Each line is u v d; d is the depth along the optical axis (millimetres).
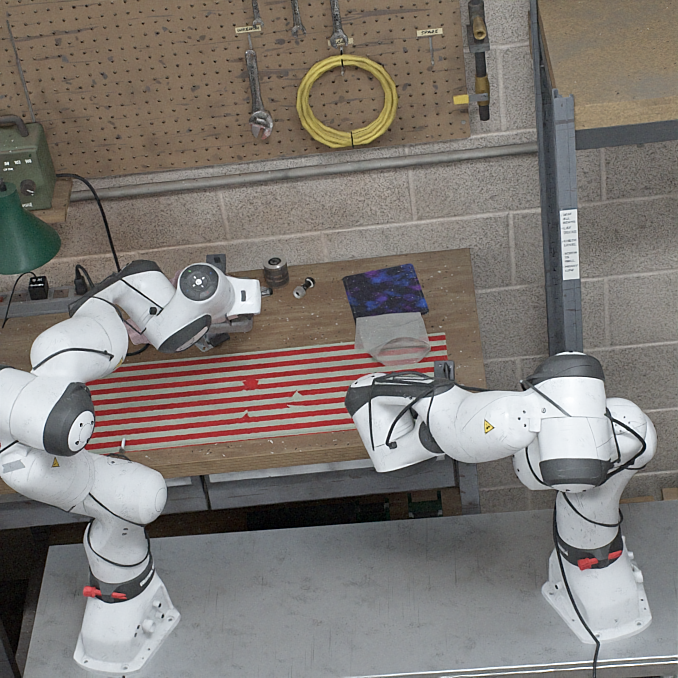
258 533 3448
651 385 4070
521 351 3997
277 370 3543
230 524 4184
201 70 3493
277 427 3408
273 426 3411
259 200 3721
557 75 3100
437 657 3151
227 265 3827
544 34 3225
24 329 3747
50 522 3503
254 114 3505
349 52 3475
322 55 3478
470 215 3761
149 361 3614
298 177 3650
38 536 4219
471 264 3751
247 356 3589
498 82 3555
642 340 3984
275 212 3741
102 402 3527
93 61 3475
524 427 2700
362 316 3646
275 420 3424
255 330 3654
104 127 3572
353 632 3220
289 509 4147
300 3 3405
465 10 3449
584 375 2696
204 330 3139
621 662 3105
